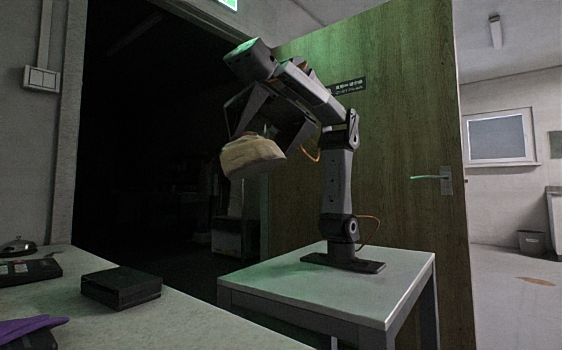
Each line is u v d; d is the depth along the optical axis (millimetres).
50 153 928
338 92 1483
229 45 3059
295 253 767
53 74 921
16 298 470
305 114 426
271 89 405
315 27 2300
